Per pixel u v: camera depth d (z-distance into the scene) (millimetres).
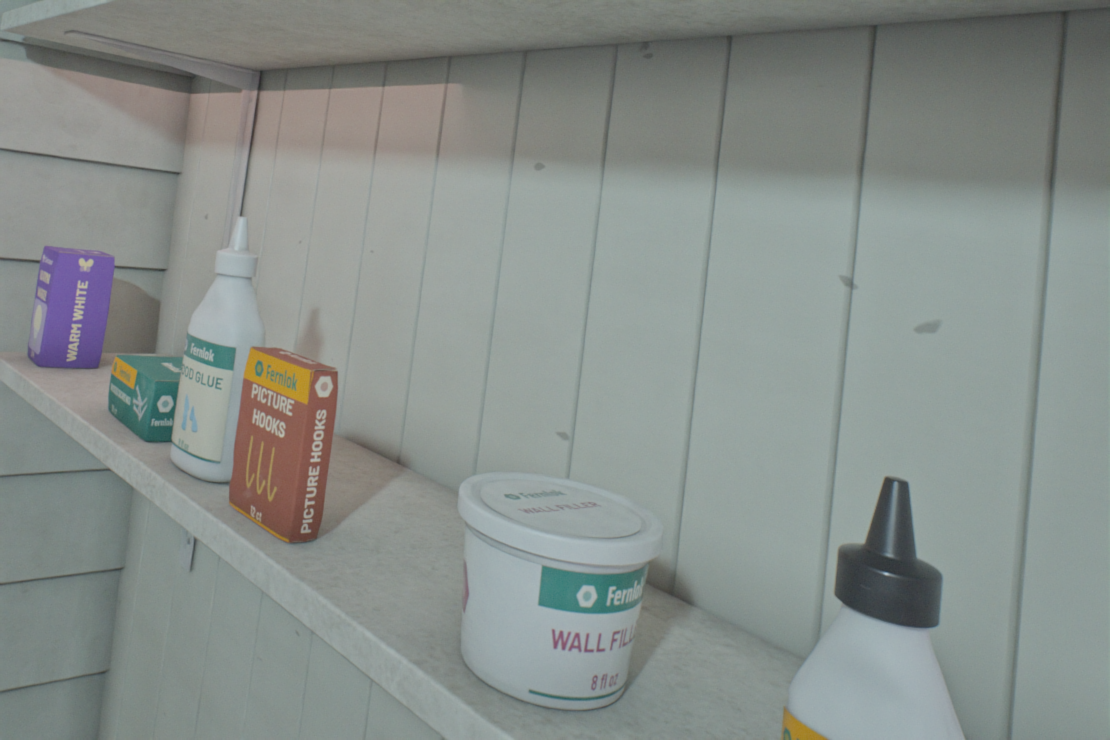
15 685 1017
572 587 383
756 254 526
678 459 546
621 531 401
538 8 548
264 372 570
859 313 477
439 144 757
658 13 522
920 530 441
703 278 551
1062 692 391
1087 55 416
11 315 1011
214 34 796
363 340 796
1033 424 413
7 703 1022
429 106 772
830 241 494
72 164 1052
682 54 584
